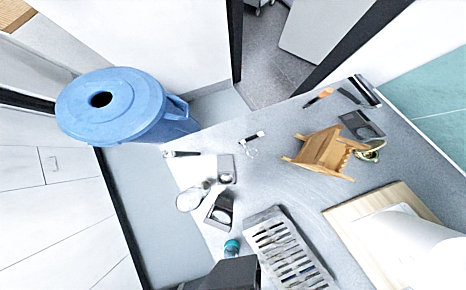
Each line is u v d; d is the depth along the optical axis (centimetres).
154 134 62.1
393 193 22.5
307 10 99.0
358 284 20.7
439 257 14.3
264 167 25.6
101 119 49.1
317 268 18.7
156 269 100.1
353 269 21.1
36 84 92.6
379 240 18.9
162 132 65.4
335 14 91.9
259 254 19.5
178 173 26.2
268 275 19.5
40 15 64.0
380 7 20.9
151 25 58.0
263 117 28.0
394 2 19.5
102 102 71.7
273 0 151.5
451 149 23.1
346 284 20.7
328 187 24.1
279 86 131.0
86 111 50.3
